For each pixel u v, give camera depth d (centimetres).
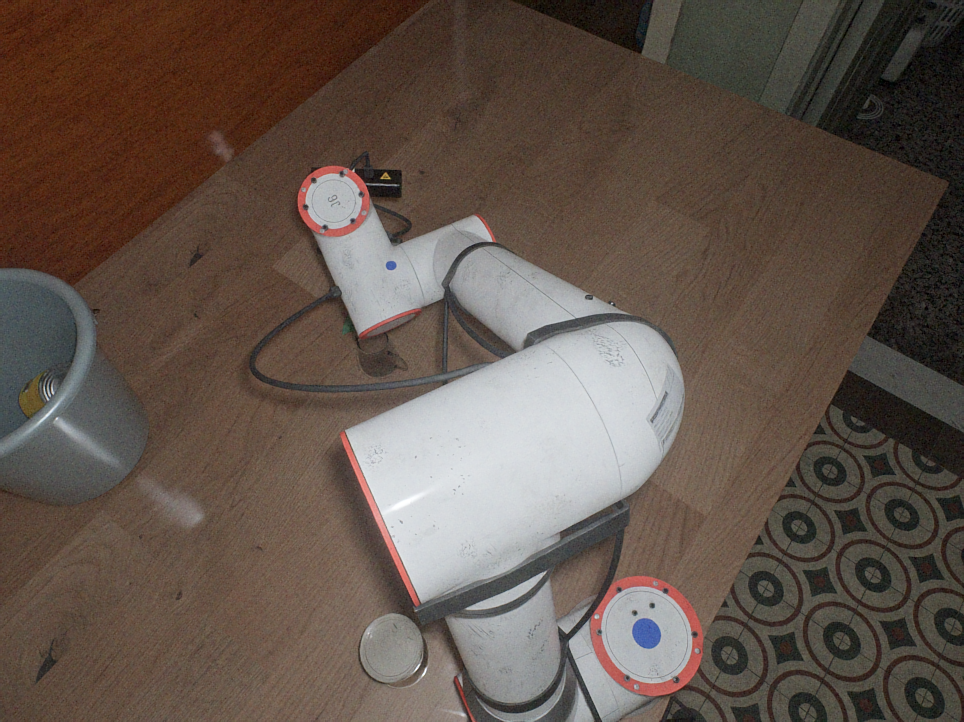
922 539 176.3
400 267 74.4
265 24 124.7
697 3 151.0
